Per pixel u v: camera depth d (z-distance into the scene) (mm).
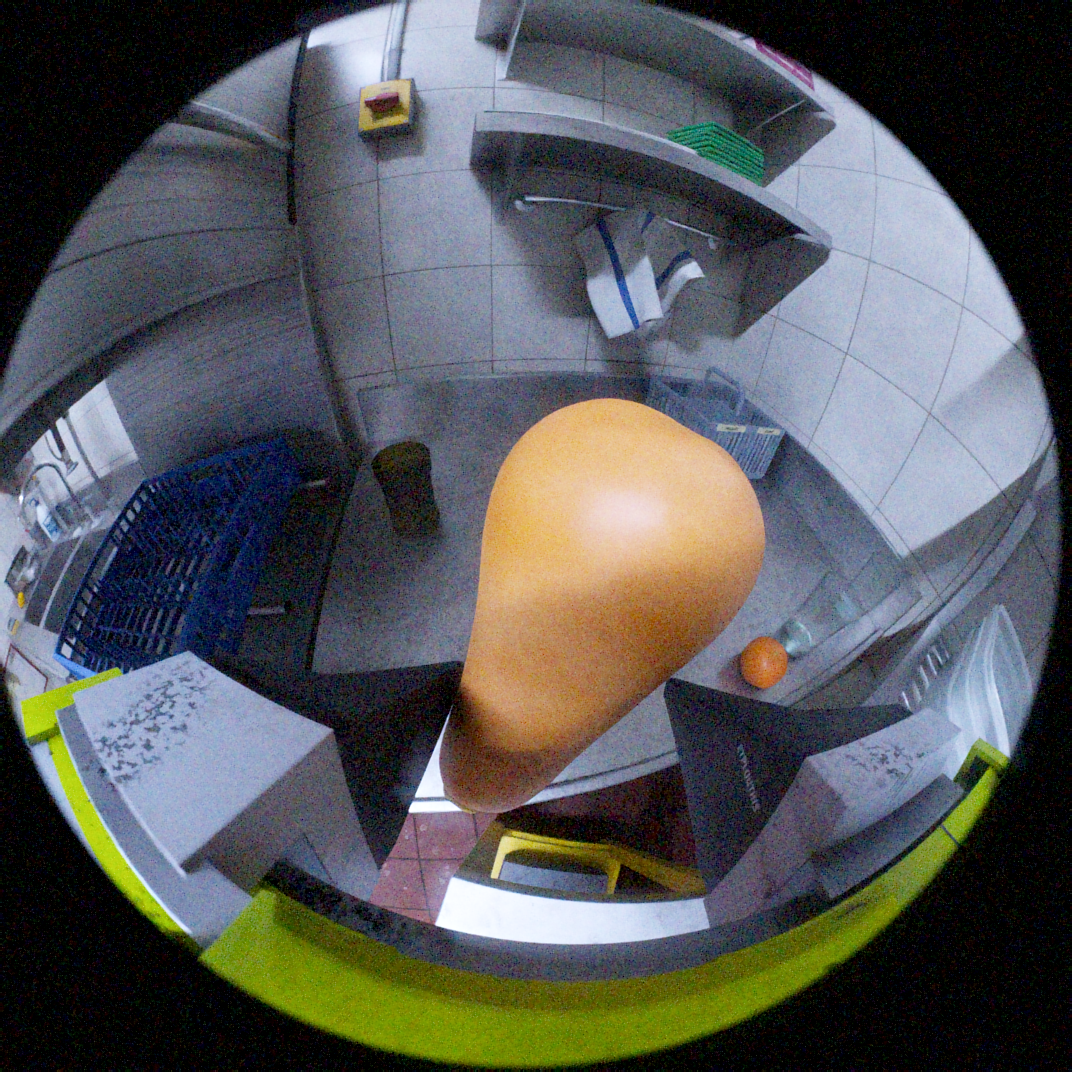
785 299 438
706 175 217
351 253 409
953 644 166
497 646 62
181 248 108
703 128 182
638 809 794
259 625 468
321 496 677
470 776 65
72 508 376
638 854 453
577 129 183
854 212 166
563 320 585
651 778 870
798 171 210
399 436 670
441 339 576
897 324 212
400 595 403
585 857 561
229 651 299
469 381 614
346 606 386
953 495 185
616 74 164
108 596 283
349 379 590
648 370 688
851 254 231
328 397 546
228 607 350
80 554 389
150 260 79
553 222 434
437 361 607
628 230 397
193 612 248
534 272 506
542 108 244
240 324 382
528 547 57
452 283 499
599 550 50
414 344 571
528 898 187
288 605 469
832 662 314
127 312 81
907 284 153
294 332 434
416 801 227
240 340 403
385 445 652
